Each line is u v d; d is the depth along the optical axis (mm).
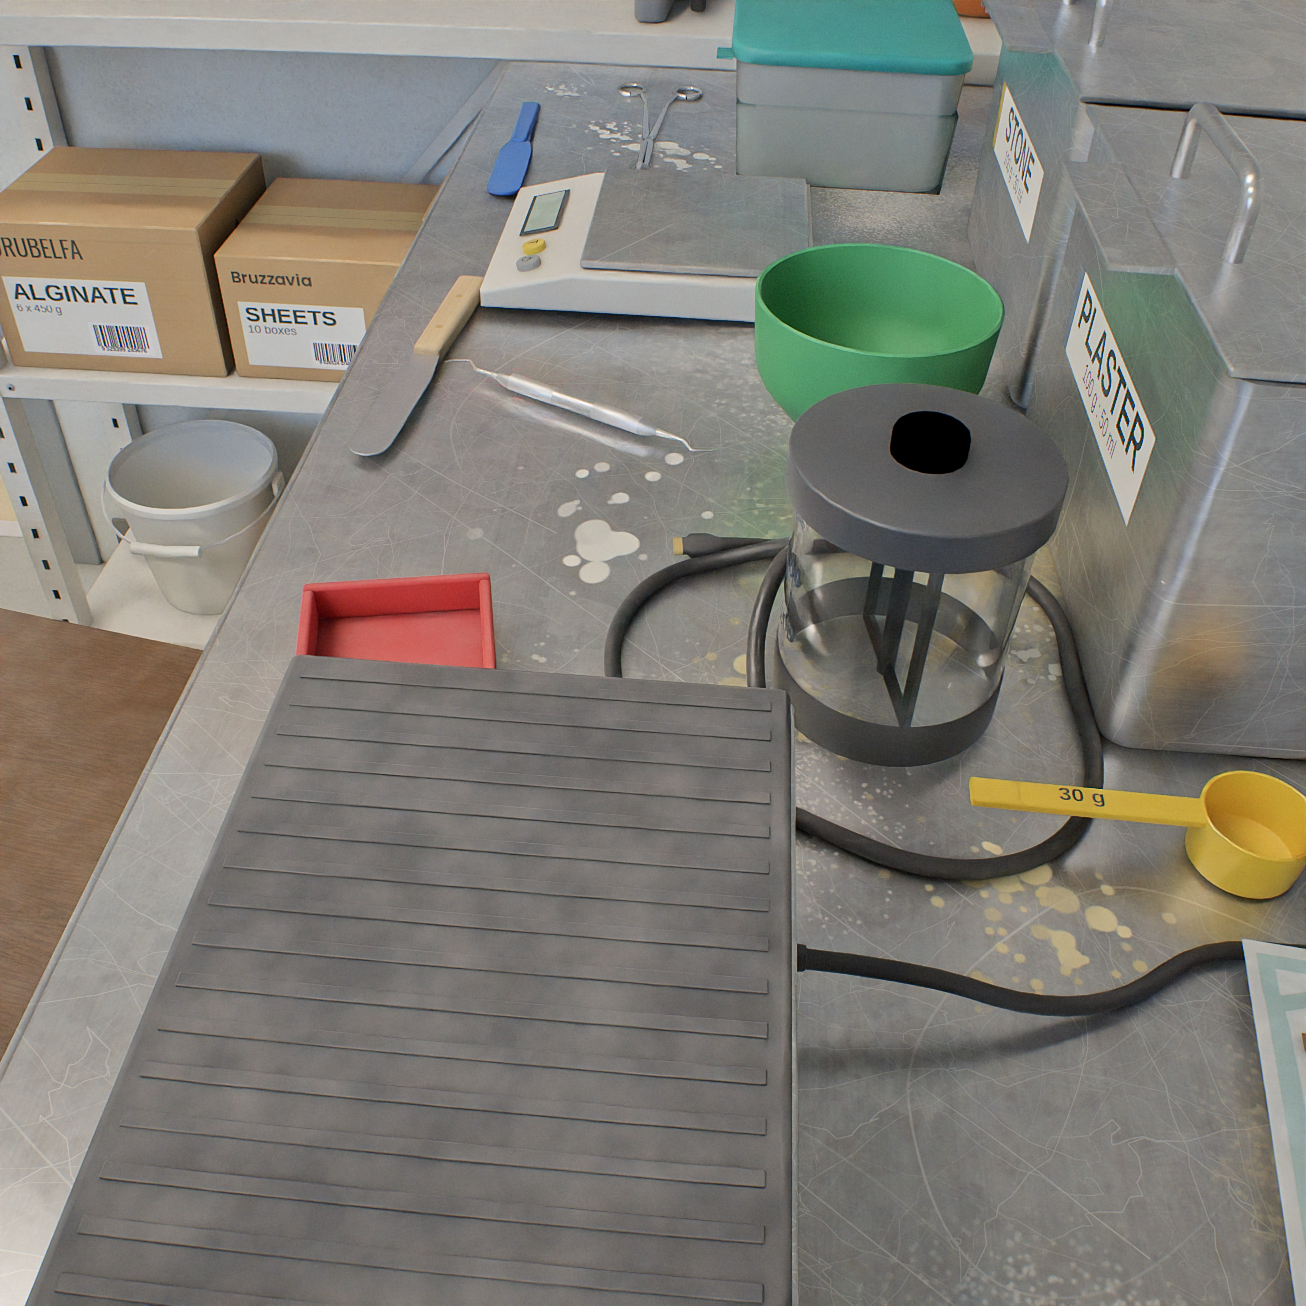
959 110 1081
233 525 1659
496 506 629
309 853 331
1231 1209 372
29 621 1250
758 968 308
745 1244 258
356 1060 287
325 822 339
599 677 384
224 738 507
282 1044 289
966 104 1093
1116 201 491
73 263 1374
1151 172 515
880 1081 402
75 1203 260
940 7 964
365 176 1580
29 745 1125
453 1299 248
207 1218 258
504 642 554
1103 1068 407
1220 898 459
